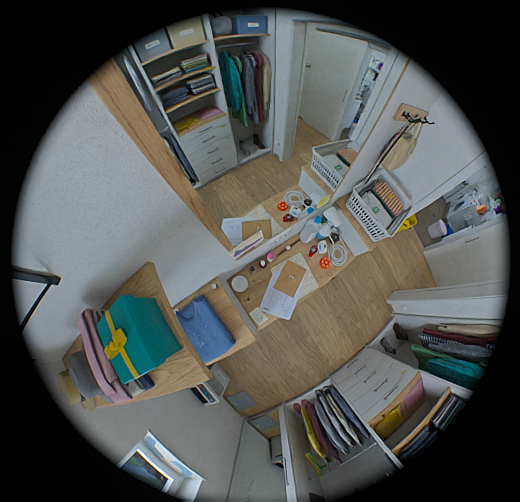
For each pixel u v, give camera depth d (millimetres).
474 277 713
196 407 942
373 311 1591
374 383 833
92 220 124
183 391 988
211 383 1145
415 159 520
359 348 1498
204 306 711
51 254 82
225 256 616
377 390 736
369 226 784
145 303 240
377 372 925
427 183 533
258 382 1476
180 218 271
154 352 178
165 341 225
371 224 729
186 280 573
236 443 832
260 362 1538
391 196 734
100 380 133
